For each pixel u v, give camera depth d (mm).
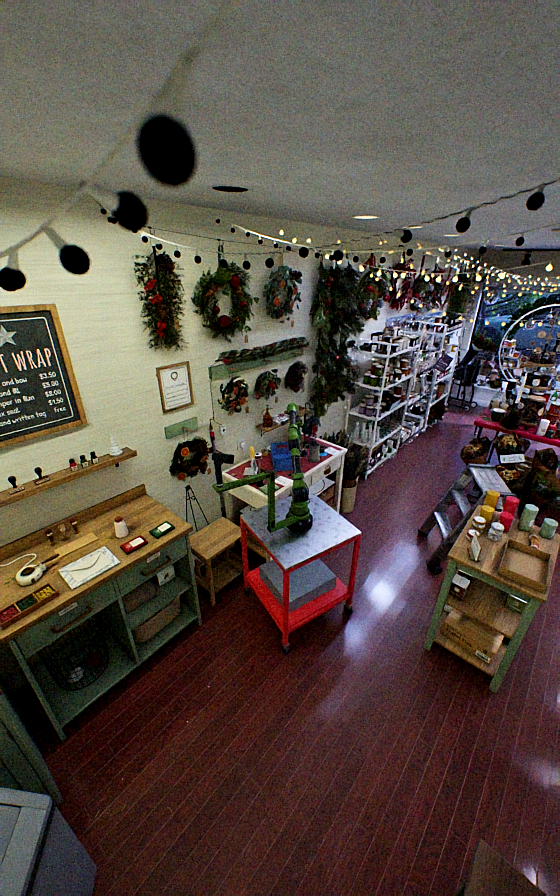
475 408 6204
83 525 1989
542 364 3516
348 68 549
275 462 2725
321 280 2874
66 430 1807
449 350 5070
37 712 1918
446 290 5262
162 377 2124
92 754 1761
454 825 1565
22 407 1620
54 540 1879
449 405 6310
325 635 2352
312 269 2859
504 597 2092
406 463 4424
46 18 451
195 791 1647
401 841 1518
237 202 1811
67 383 1732
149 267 1823
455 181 1256
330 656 2227
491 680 2118
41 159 1102
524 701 2019
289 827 1548
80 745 1793
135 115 747
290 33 468
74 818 1559
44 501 1830
